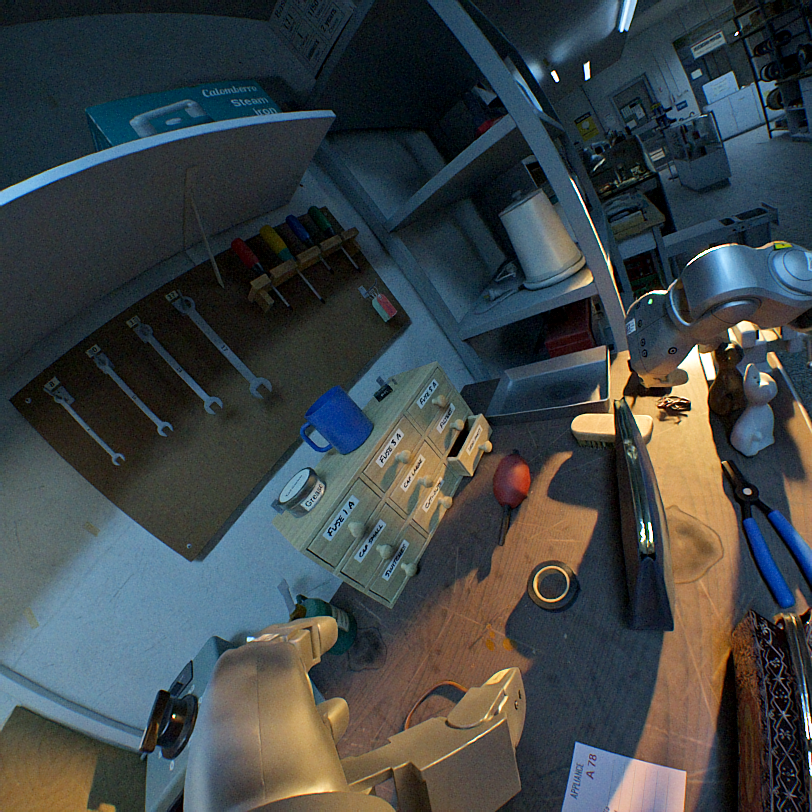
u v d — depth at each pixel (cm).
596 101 428.0
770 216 83.9
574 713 17.1
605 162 211.4
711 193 220.2
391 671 30.7
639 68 334.7
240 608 39.6
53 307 24.5
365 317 62.9
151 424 34.9
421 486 46.1
